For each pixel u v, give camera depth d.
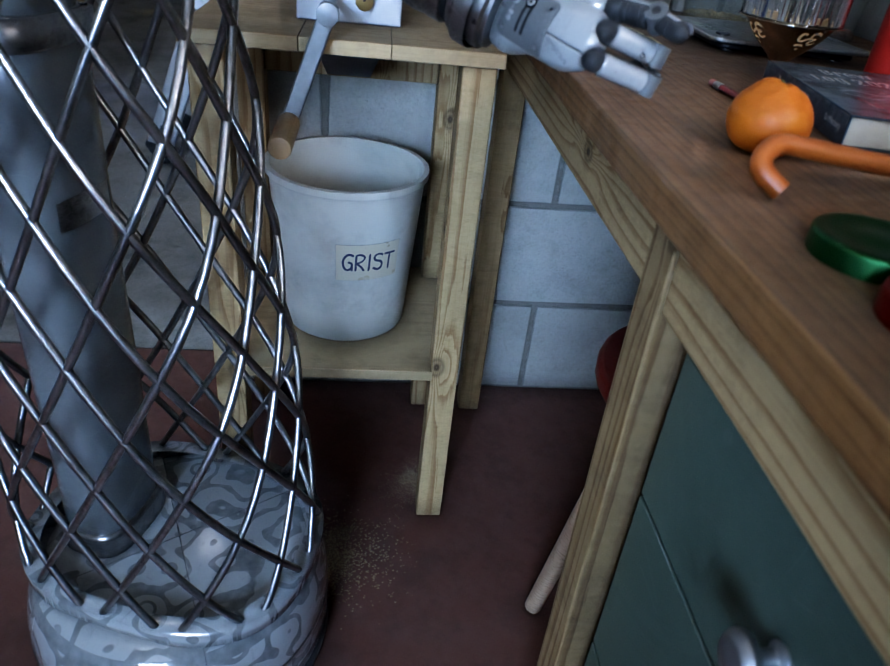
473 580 1.174
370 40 0.855
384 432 1.462
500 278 1.481
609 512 0.629
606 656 0.662
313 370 1.096
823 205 0.452
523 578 1.188
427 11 0.488
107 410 0.843
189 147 0.808
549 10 0.447
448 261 1.013
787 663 0.383
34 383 0.800
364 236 1.053
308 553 0.940
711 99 0.672
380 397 1.559
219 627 0.837
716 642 0.464
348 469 1.362
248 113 1.194
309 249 1.070
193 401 1.033
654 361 0.545
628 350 0.571
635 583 0.602
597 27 0.435
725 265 0.385
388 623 1.092
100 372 0.814
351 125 1.291
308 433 0.928
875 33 1.168
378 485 1.334
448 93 1.201
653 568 0.567
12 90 0.624
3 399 1.437
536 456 1.445
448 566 1.193
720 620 0.461
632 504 0.626
